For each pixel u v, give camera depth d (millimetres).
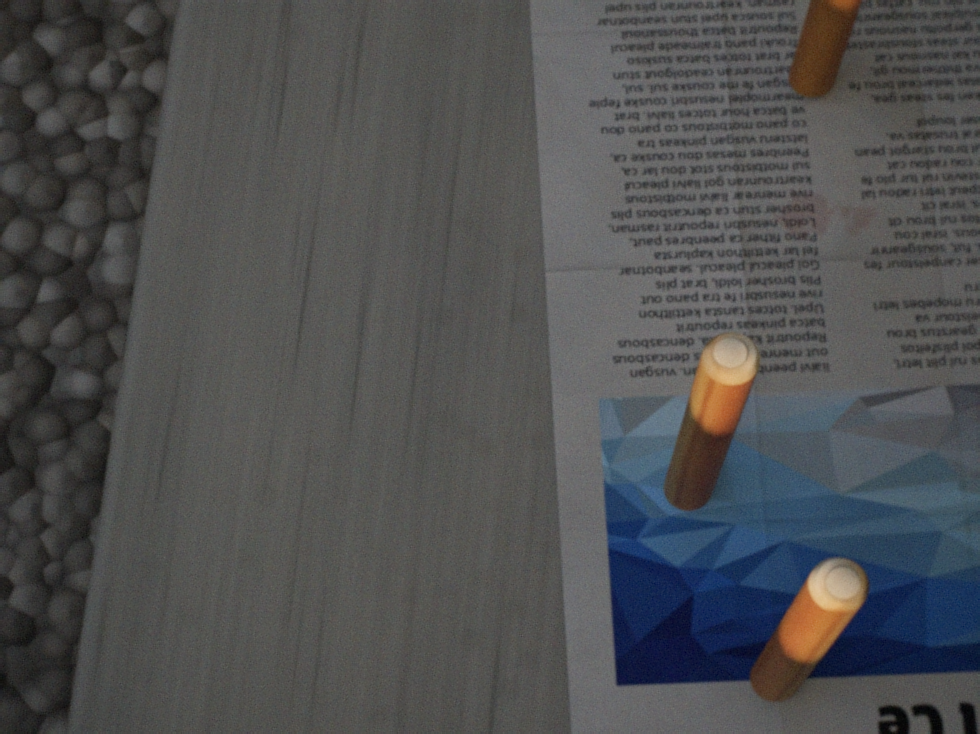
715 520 514
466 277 531
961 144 541
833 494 516
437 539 513
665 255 533
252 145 541
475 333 527
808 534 513
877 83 546
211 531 513
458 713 501
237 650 505
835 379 524
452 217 536
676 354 526
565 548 512
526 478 517
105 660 505
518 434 520
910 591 509
